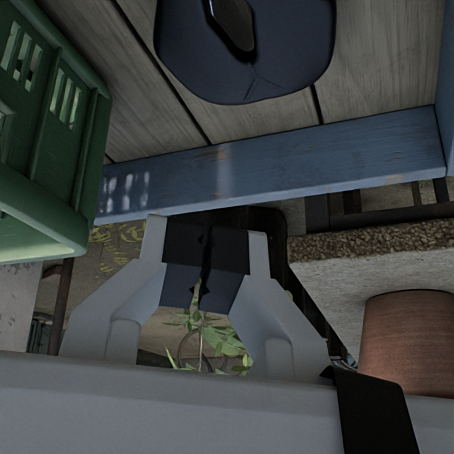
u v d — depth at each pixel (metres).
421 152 0.420
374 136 0.443
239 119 0.467
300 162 0.460
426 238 0.485
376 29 0.357
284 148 0.473
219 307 0.115
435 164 0.411
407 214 0.528
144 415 0.069
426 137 0.425
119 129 0.486
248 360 0.764
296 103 0.442
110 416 0.067
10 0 0.311
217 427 0.070
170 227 0.110
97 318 0.087
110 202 0.525
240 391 0.076
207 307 0.116
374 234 0.506
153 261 0.102
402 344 0.567
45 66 0.339
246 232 0.115
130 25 0.366
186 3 0.286
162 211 0.500
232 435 0.070
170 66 0.341
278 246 0.924
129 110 0.456
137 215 0.511
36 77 0.328
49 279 3.392
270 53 0.321
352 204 1.303
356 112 0.452
